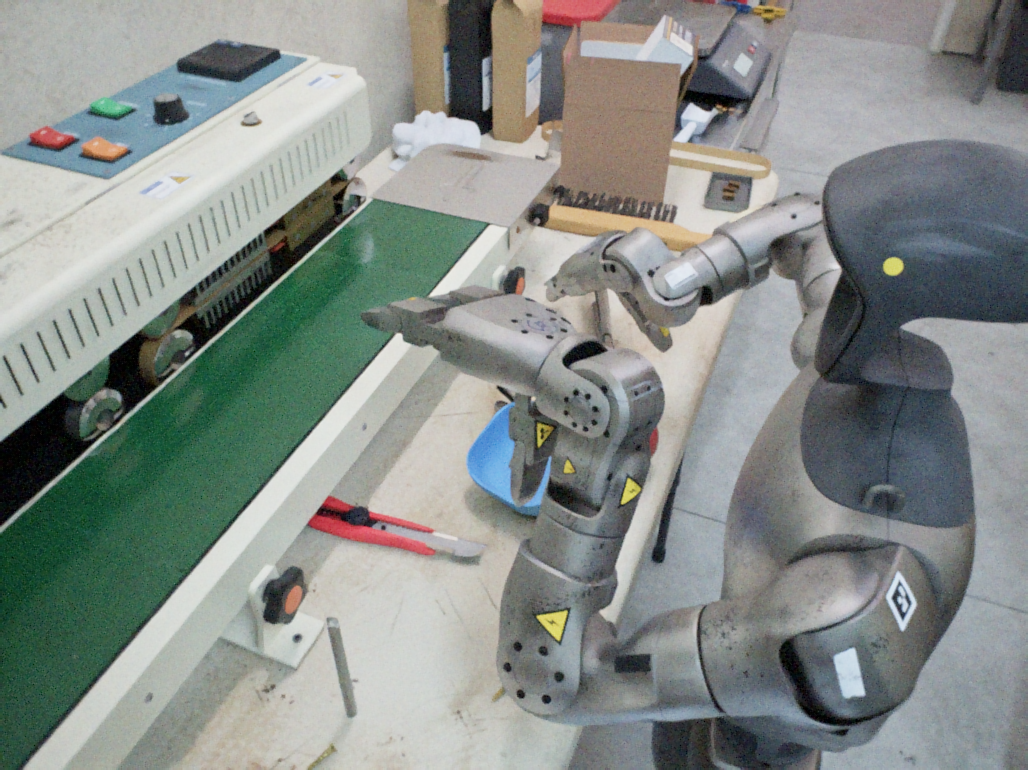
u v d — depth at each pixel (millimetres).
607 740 1583
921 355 530
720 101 1667
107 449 693
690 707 504
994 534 1965
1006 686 1675
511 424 585
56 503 648
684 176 1316
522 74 1323
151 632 565
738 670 483
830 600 461
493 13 1280
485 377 555
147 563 607
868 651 457
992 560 1908
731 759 770
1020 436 2214
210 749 623
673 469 854
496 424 819
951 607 514
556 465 540
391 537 758
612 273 832
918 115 3765
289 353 790
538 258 1134
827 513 519
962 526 511
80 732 513
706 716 509
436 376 946
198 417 723
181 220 711
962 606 1815
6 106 779
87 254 644
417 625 704
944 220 423
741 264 803
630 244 817
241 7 1033
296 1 1127
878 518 508
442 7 1312
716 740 784
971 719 1622
